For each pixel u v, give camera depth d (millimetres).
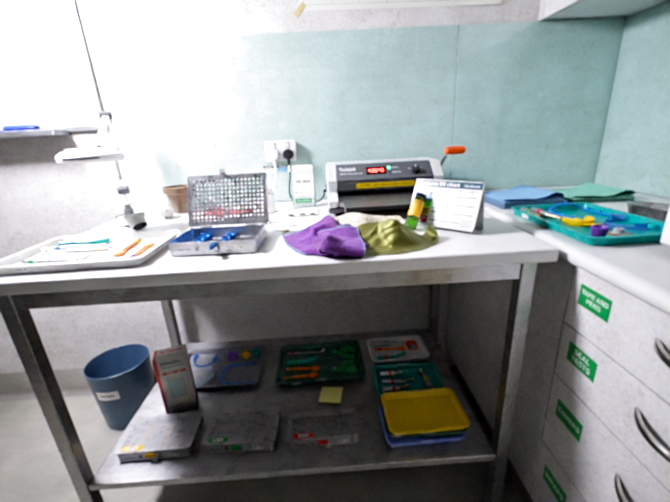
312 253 775
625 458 650
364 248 749
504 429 943
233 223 938
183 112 1304
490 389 1214
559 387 832
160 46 1231
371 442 1037
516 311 824
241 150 1358
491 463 1013
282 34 1234
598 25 1266
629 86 1263
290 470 964
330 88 1298
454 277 792
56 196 1392
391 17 1236
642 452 612
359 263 736
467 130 1368
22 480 1263
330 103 1315
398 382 1258
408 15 1236
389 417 1061
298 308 1602
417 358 1384
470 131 1370
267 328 1630
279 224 1063
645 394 599
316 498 1149
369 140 1365
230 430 1058
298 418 1090
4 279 730
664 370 561
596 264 671
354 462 977
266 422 1084
